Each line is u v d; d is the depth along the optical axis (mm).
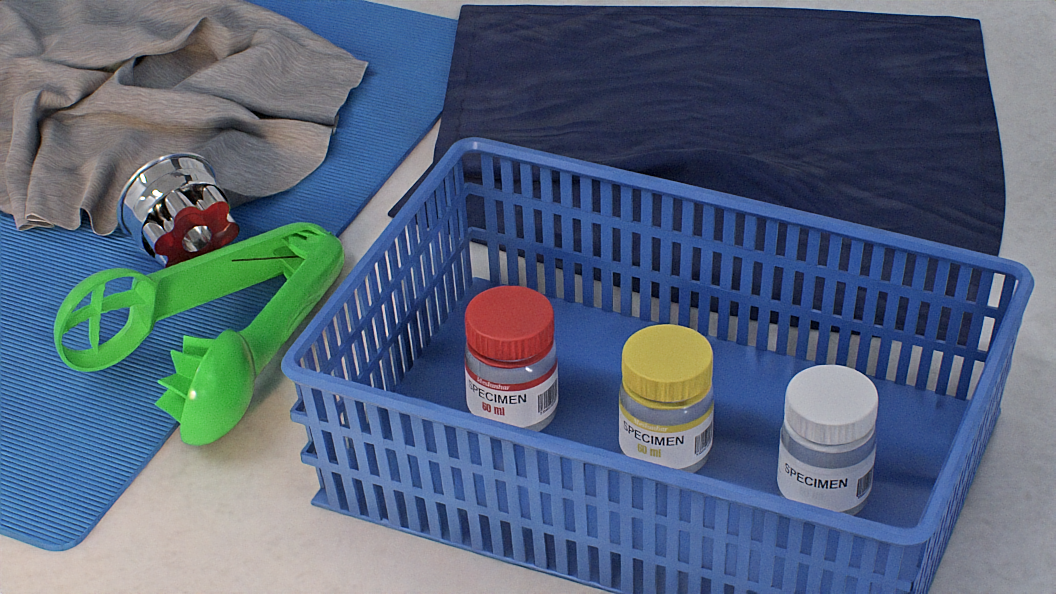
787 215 1080
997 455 1071
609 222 1129
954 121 1297
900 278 1076
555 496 977
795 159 1268
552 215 1142
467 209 1237
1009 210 1229
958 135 1286
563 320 1156
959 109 1307
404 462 1004
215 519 1048
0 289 1184
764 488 1053
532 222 1149
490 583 1012
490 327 1050
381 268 1075
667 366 1025
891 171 1258
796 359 1127
